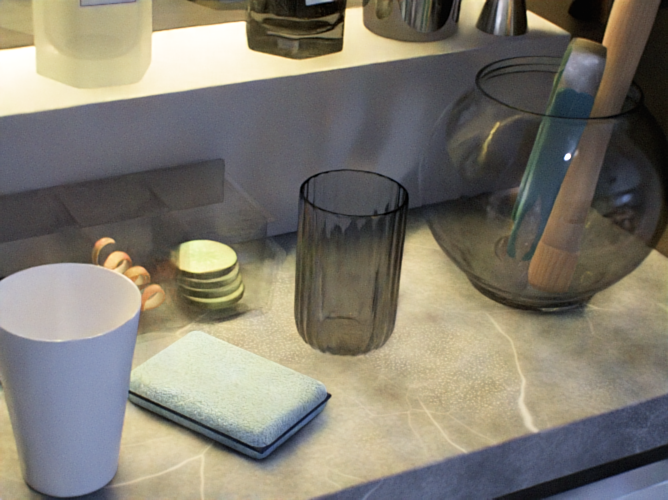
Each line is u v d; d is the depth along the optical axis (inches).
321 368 33.28
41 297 28.72
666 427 33.79
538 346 34.72
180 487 29.03
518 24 40.43
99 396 27.22
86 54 34.62
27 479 28.62
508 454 31.38
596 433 32.58
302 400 30.74
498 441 31.11
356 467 29.97
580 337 35.22
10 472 29.16
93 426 27.58
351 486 29.42
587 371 33.85
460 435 31.22
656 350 34.88
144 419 31.06
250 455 29.87
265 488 29.16
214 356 32.01
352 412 31.76
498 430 31.47
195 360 31.82
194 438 30.55
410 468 30.07
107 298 28.75
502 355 34.26
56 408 27.03
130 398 31.36
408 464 30.17
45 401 26.94
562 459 32.40
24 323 28.64
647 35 34.79
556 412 32.24
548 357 34.30
